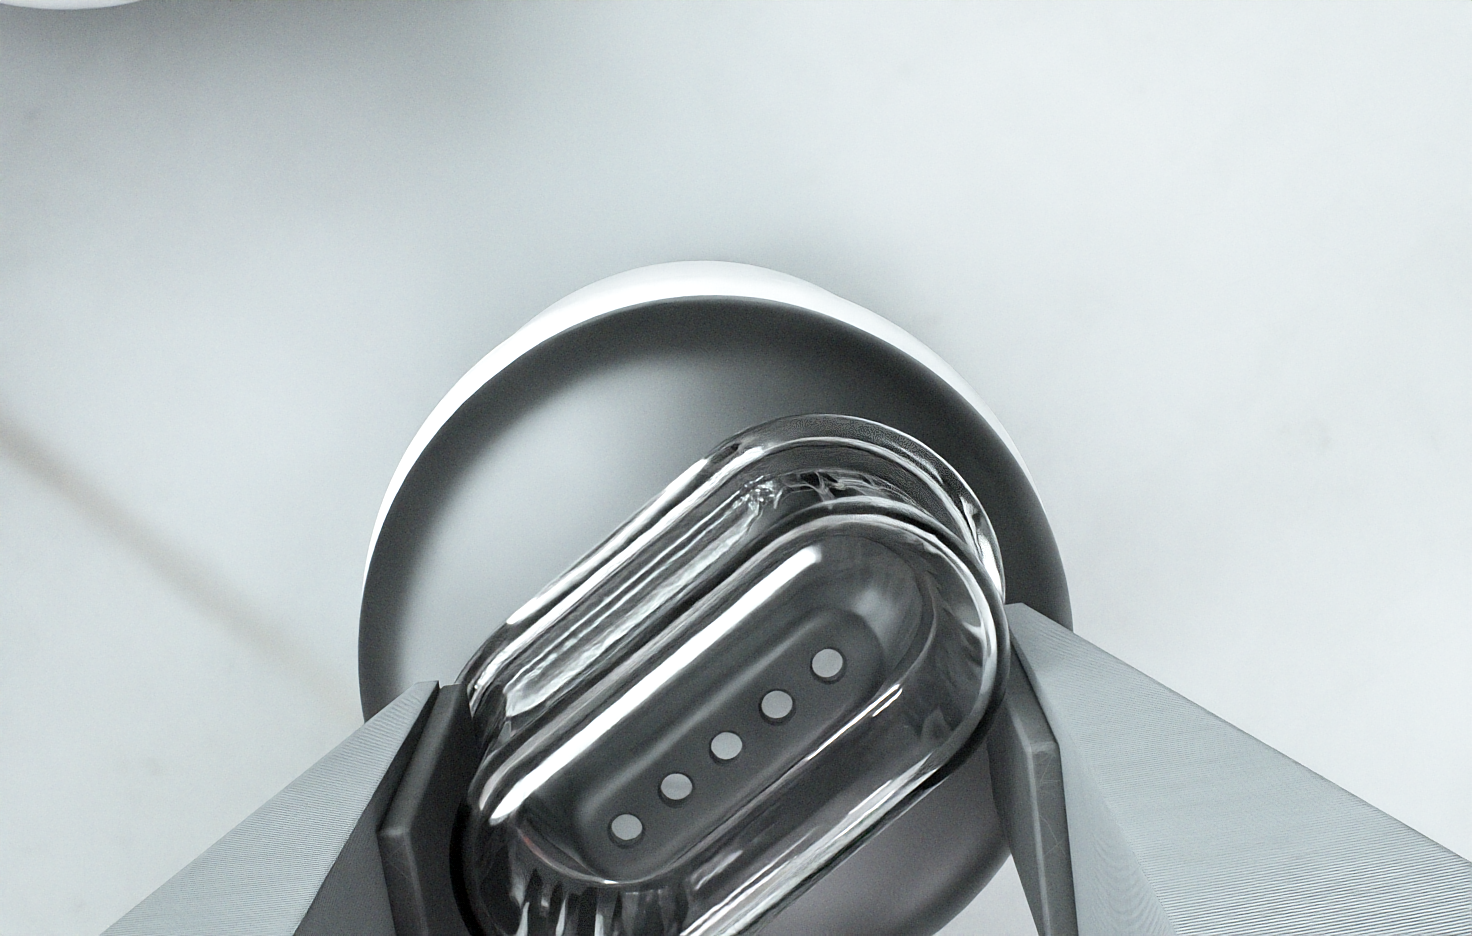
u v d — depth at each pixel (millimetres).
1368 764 326
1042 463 323
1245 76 322
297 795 138
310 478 320
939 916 181
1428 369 324
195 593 320
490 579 175
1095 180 322
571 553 174
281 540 320
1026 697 144
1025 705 142
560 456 175
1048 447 323
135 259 318
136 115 317
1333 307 323
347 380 319
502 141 319
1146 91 321
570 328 188
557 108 319
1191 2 321
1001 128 321
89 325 318
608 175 319
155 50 317
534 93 319
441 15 318
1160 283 322
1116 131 321
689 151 320
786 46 319
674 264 294
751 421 175
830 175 320
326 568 321
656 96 319
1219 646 325
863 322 202
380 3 317
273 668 321
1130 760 122
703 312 179
